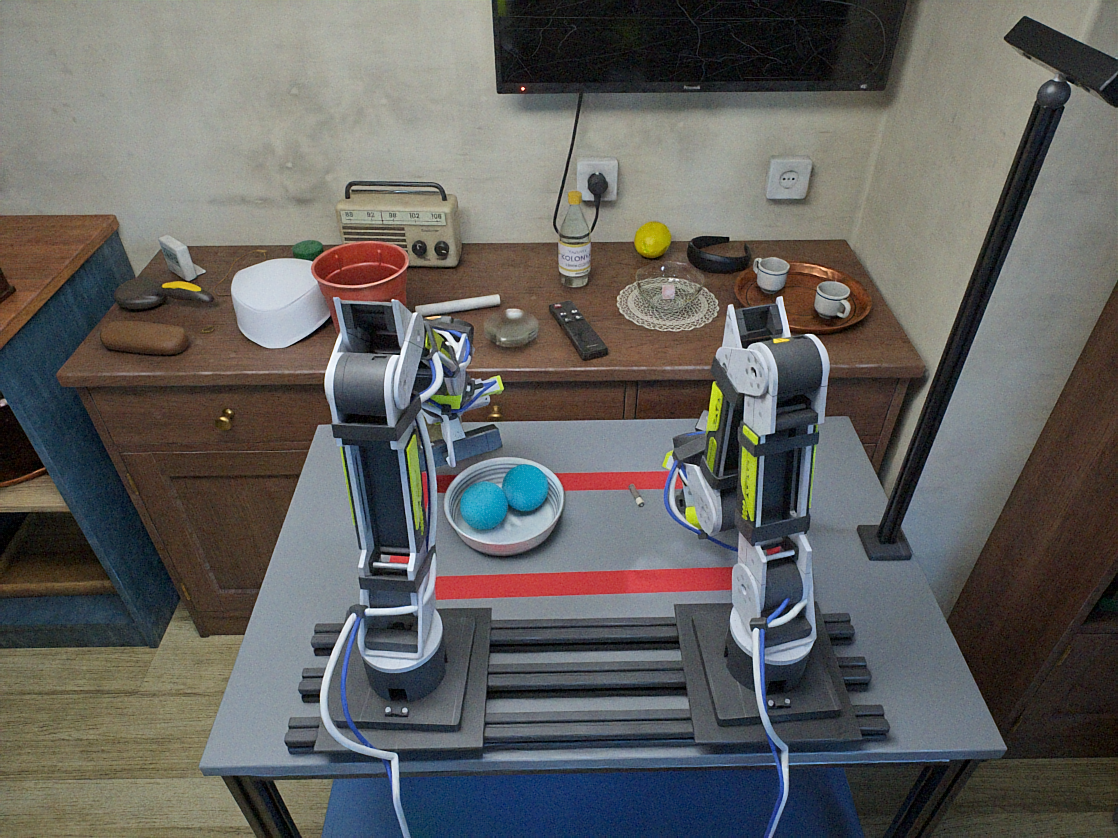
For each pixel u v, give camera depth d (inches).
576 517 46.22
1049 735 61.19
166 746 65.10
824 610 40.99
